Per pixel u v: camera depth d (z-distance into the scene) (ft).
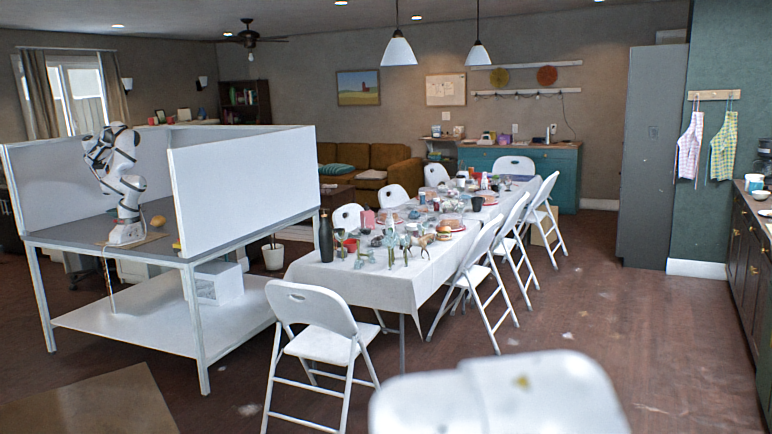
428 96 24.629
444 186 15.575
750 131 13.681
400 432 1.942
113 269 16.874
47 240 11.116
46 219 11.975
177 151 9.069
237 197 10.464
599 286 14.644
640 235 15.599
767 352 8.698
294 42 27.064
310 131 12.518
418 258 10.073
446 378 2.093
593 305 13.486
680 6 19.661
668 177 14.917
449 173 25.134
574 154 21.157
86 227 11.894
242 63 28.778
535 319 12.854
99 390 7.958
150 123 24.923
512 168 19.626
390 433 1.954
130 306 12.744
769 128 13.499
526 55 22.367
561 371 2.069
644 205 15.356
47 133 21.112
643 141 14.967
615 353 11.187
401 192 15.662
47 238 11.141
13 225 19.267
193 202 9.467
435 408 1.978
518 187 15.902
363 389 10.266
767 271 9.586
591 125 21.929
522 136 23.244
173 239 10.666
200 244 9.688
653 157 14.957
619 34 20.712
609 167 22.021
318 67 26.812
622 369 10.588
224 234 10.218
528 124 23.010
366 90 25.892
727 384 9.978
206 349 10.502
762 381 8.892
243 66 28.798
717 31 13.476
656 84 14.498
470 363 2.146
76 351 12.300
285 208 11.871
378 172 24.818
